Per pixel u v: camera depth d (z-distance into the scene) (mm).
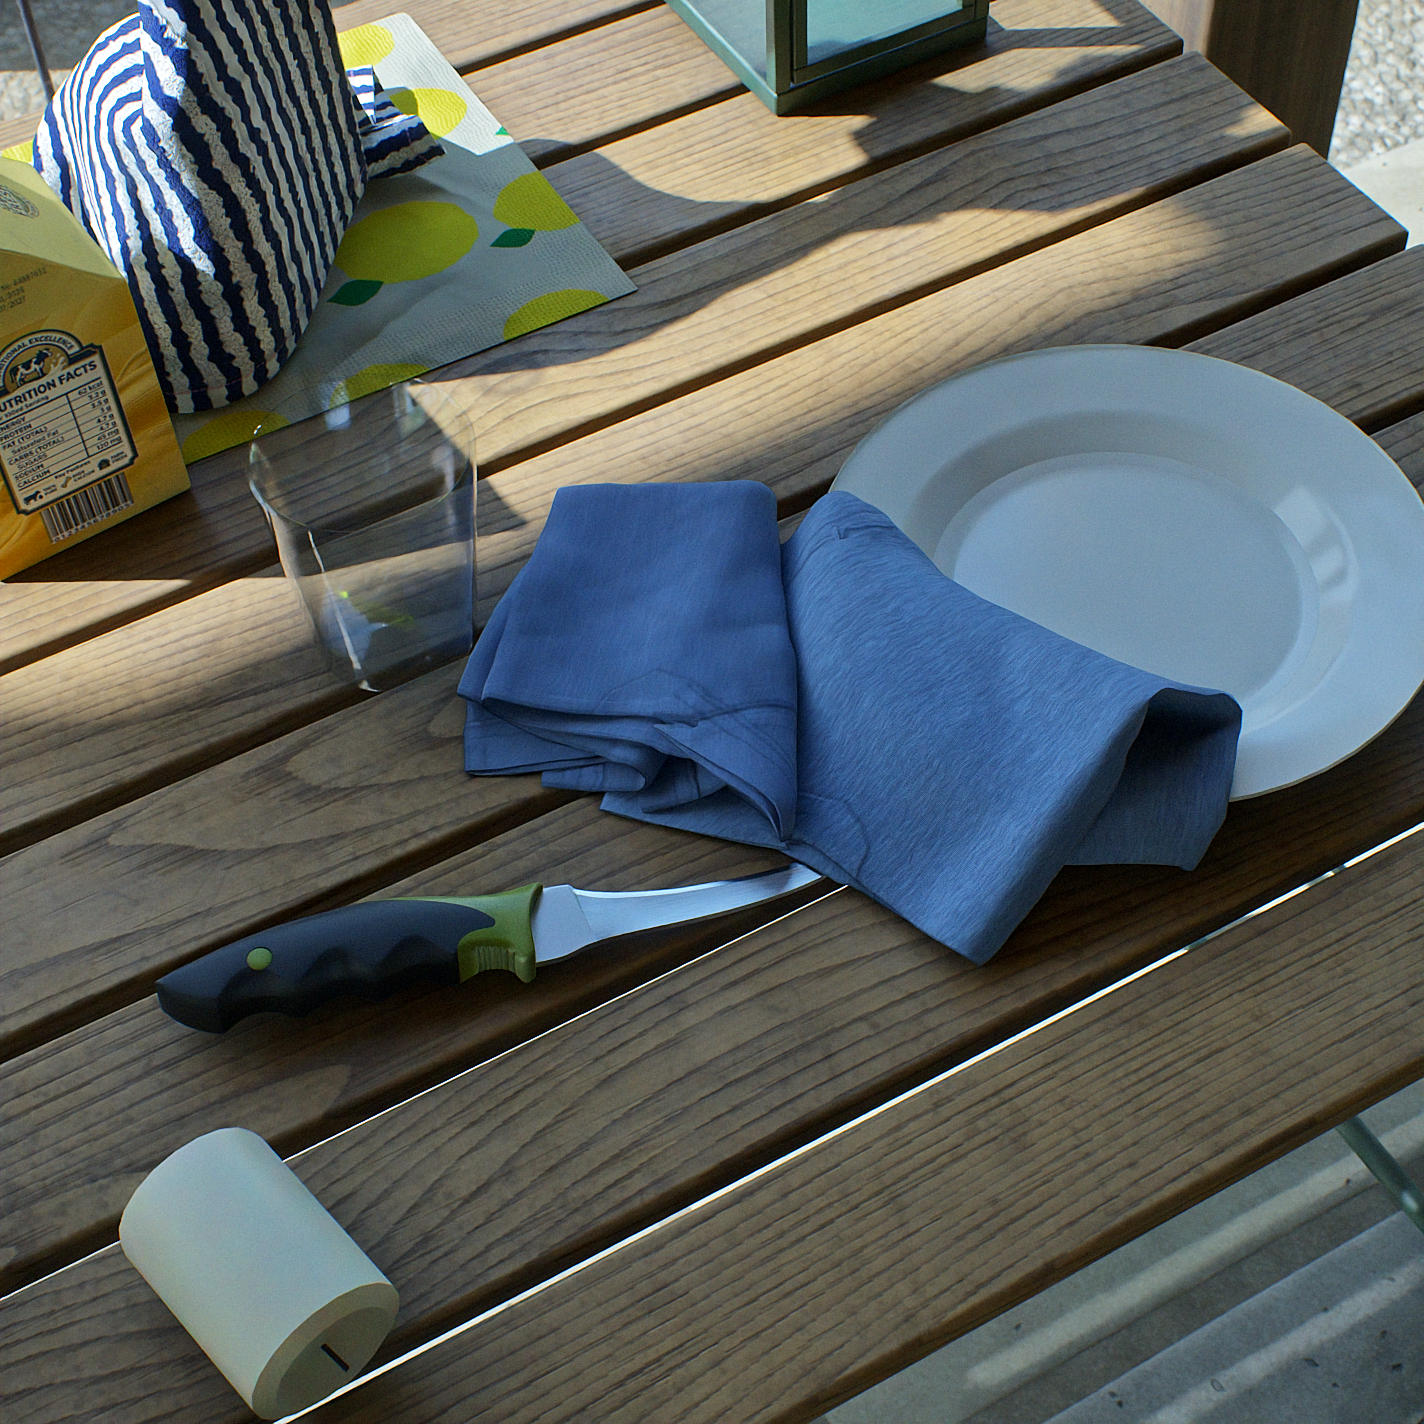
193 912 786
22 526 869
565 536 865
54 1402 681
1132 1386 1430
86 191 931
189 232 886
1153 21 1078
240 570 888
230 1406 679
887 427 889
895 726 790
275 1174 678
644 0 1100
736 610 827
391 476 910
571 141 1035
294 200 924
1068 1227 706
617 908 772
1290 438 884
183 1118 738
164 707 841
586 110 1048
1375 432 925
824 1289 696
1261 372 899
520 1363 685
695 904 775
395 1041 753
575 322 962
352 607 869
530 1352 687
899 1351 684
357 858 798
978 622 807
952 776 779
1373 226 985
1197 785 771
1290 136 1027
